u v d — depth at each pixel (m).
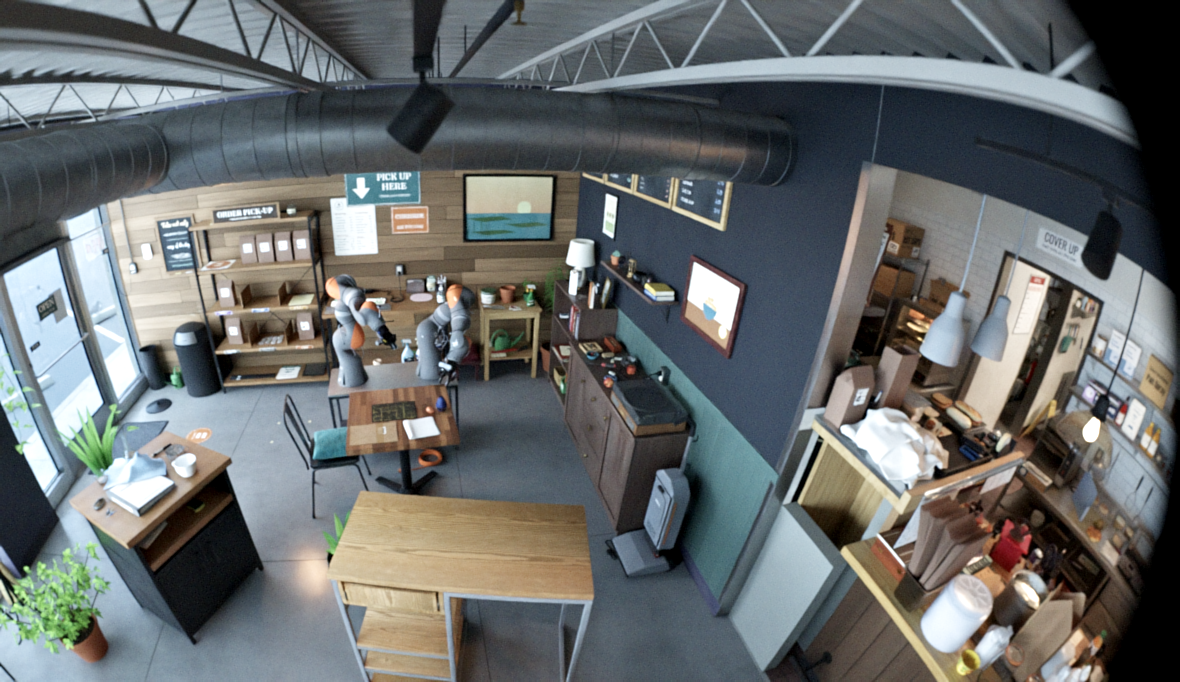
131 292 4.502
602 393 3.349
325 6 1.394
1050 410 3.707
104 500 2.093
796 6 1.055
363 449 2.899
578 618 2.702
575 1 1.382
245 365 5.122
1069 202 0.713
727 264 2.472
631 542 3.116
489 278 5.096
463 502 2.191
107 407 4.133
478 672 2.392
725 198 2.384
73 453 3.520
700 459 2.862
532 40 2.181
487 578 1.817
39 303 3.108
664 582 2.919
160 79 2.325
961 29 0.706
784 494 2.199
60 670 1.983
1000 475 1.584
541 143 1.702
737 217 2.336
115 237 4.203
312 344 4.757
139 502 2.074
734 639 2.511
